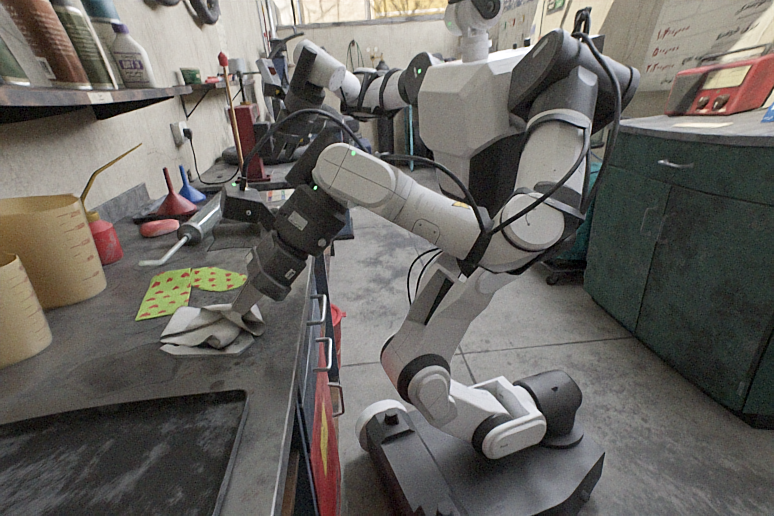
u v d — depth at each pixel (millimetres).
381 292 2608
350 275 2858
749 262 1413
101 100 831
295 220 575
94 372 589
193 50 2145
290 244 594
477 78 737
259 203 550
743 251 1425
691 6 2023
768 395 1511
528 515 1112
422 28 5364
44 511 413
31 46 944
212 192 1434
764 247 1375
